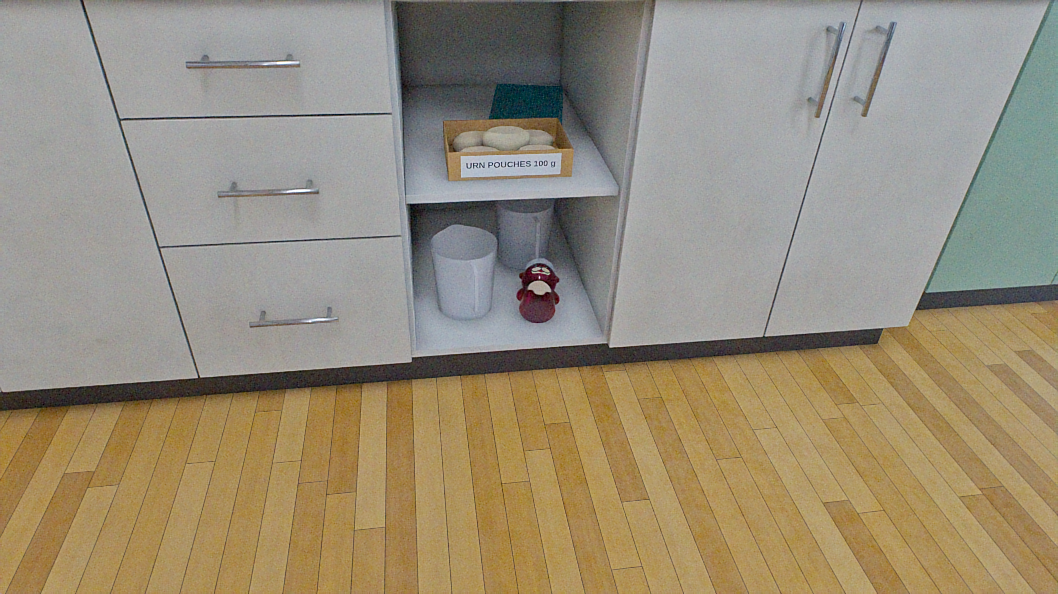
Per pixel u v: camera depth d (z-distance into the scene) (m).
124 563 1.234
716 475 1.445
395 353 1.508
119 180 1.201
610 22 1.393
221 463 1.425
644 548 1.296
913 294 1.645
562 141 1.485
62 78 1.095
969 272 1.808
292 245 1.322
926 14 1.253
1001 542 1.335
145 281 1.318
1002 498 1.422
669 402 1.617
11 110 1.110
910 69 1.311
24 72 1.081
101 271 1.293
